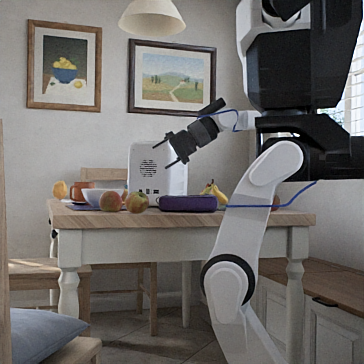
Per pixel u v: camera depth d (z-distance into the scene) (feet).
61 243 4.271
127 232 4.528
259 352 3.828
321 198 8.052
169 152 5.601
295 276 5.045
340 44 3.548
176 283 10.365
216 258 3.862
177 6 10.344
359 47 6.797
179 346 7.806
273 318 6.650
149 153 5.670
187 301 8.814
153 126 10.190
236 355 3.871
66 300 4.311
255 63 3.674
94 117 9.803
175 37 10.333
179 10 10.358
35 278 6.478
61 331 3.360
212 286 3.754
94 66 9.771
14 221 9.333
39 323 3.285
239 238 3.869
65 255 4.282
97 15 9.813
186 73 10.383
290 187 9.056
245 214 3.841
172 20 6.892
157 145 4.994
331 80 3.575
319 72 3.582
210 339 8.185
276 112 3.797
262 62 3.631
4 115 9.268
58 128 9.583
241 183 3.773
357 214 7.132
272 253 5.006
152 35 7.115
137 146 5.722
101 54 9.779
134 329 8.679
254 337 3.838
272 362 3.804
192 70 10.425
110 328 8.715
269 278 6.579
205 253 4.774
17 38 9.335
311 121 3.700
